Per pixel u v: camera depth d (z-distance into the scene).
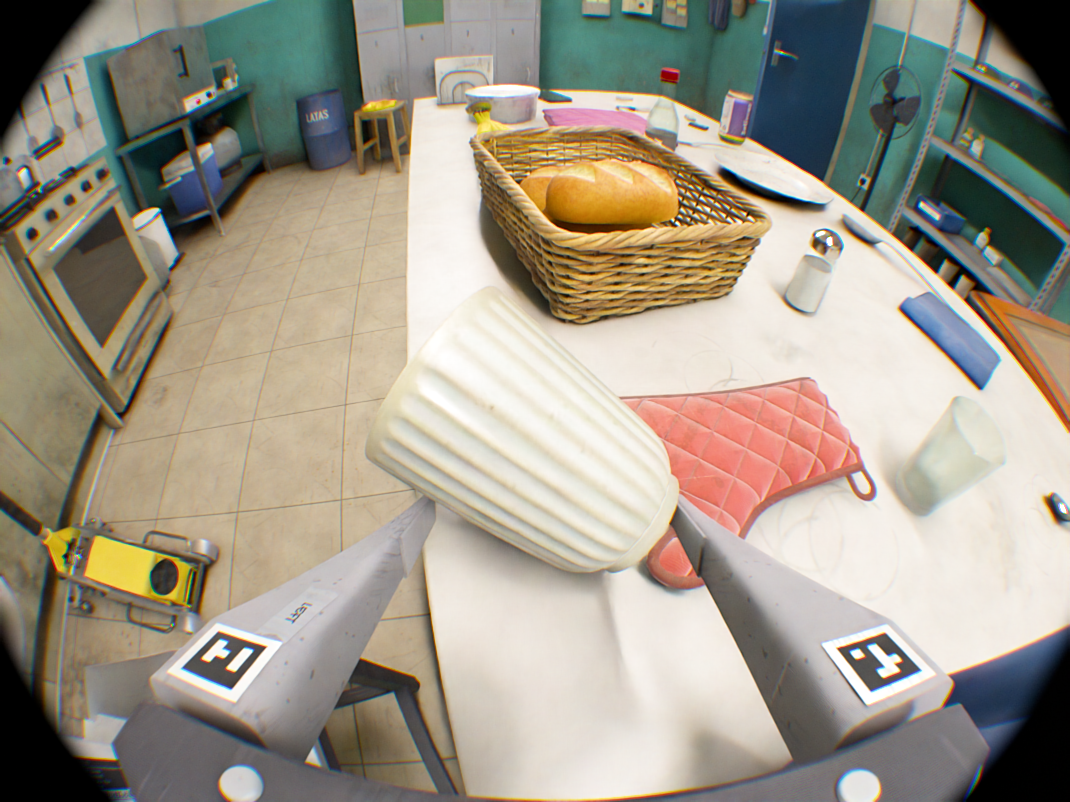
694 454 0.233
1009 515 0.212
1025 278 1.063
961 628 0.163
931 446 0.266
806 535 0.224
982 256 1.252
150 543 0.867
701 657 0.182
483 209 0.489
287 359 1.370
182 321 1.533
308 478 1.067
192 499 0.982
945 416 0.289
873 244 0.520
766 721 0.154
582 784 0.141
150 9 1.247
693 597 0.204
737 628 0.085
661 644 0.188
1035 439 0.265
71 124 0.968
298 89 2.462
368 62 2.205
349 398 1.260
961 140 1.163
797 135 2.011
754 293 0.391
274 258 1.847
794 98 1.816
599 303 0.330
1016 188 0.839
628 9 2.439
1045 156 0.743
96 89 1.071
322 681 0.064
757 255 0.446
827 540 0.221
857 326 0.369
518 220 0.347
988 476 0.241
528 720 0.163
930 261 1.641
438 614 0.197
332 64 2.407
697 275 0.341
